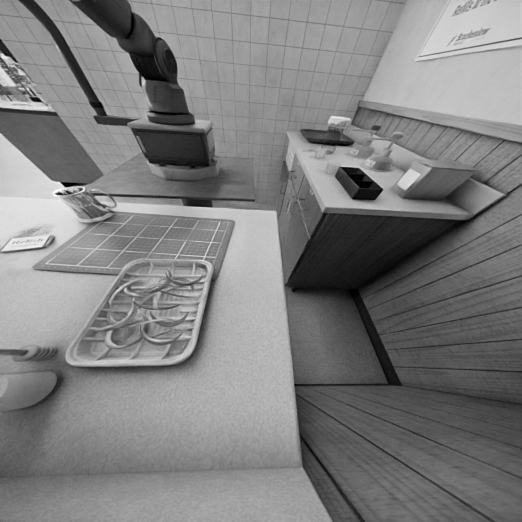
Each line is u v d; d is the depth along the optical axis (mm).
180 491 129
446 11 746
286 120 1456
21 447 157
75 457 155
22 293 261
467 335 599
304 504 117
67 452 156
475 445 242
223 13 1008
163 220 411
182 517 107
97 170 1931
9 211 400
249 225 426
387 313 950
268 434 173
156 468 153
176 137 520
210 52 1136
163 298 267
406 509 137
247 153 1688
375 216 610
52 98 1337
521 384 475
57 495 124
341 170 702
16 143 1693
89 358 201
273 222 442
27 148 1732
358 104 1350
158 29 1057
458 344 626
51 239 341
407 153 868
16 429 164
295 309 1182
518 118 519
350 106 1375
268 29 1057
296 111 1403
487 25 603
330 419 349
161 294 257
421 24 869
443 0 767
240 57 1154
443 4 766
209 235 383
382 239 725
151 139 522
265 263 339
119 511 111
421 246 768
